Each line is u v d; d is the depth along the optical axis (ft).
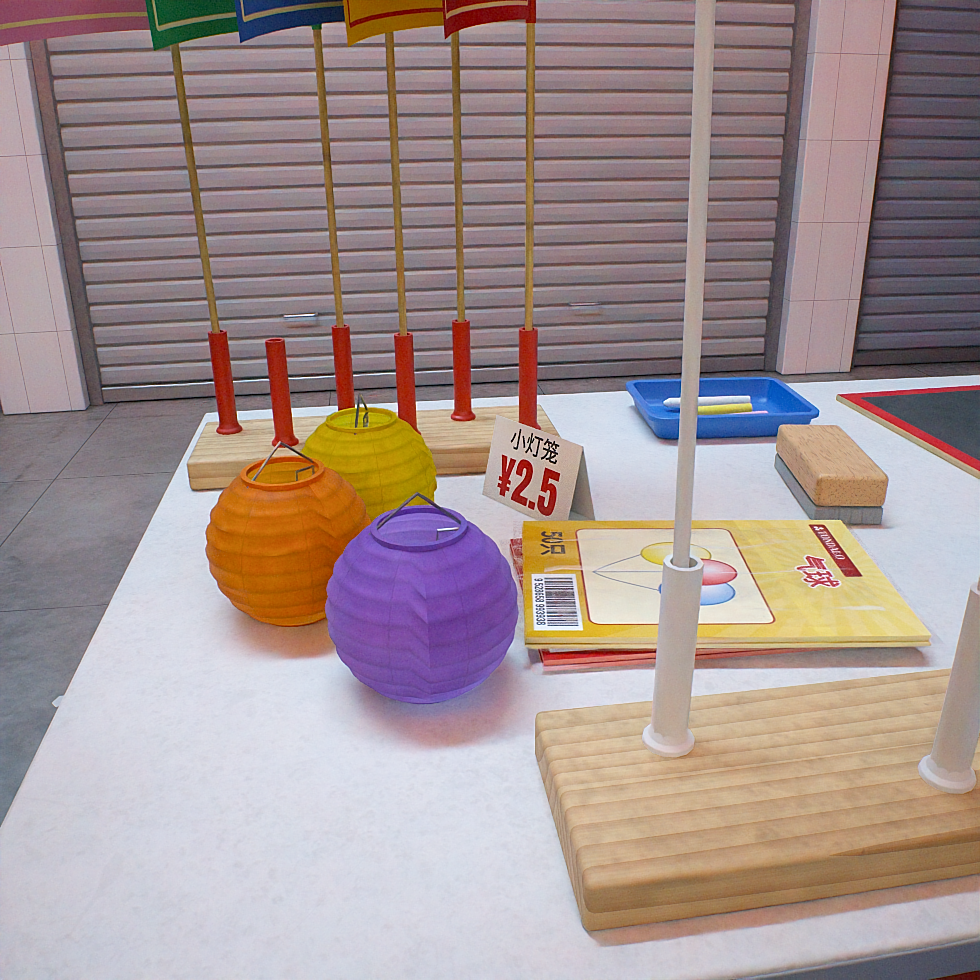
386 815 1.074
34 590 6.570
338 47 9.858
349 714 1.259
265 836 1.042
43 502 8.104
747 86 10.584
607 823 0.960
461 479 2.068
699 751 1.068
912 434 2.270
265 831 1.050
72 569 6.879
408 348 2.033
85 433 9.896
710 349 11.809
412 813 1.077
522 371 2.096
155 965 0.876
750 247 11.355
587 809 0.980
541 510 1.845
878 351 12.146
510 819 1.067
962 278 11.935
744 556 1.586
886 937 0.896
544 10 9.964
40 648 5.838
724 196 11.062
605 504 1.928
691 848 0.924
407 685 1.193
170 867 0.997
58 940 0.901
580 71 10.300
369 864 1.002
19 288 10.048
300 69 9.872
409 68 10.030
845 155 10.771
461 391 2.210
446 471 2.086
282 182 10.294
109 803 1.092
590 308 11.385
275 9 1.370
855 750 1.062
